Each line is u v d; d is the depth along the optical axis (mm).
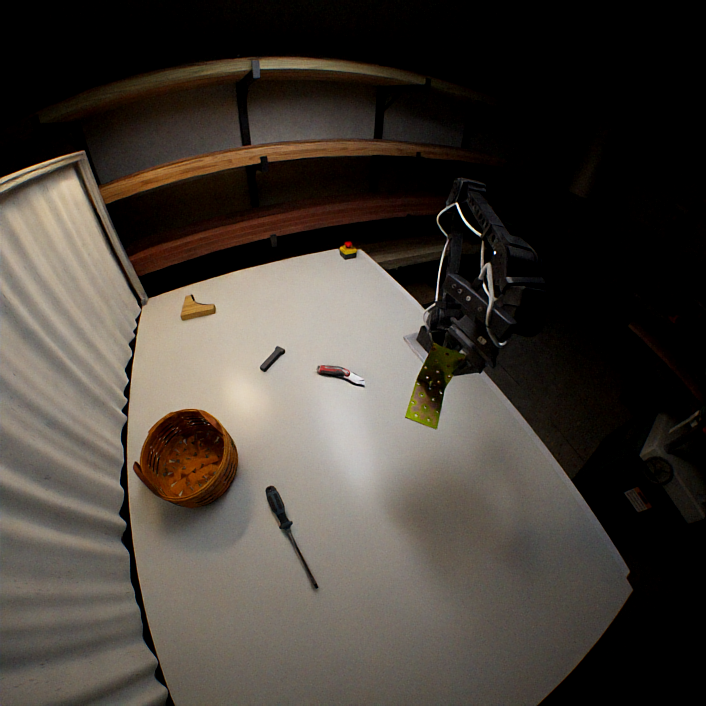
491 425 733
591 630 322
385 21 843
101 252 764
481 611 414
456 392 811
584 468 1259
